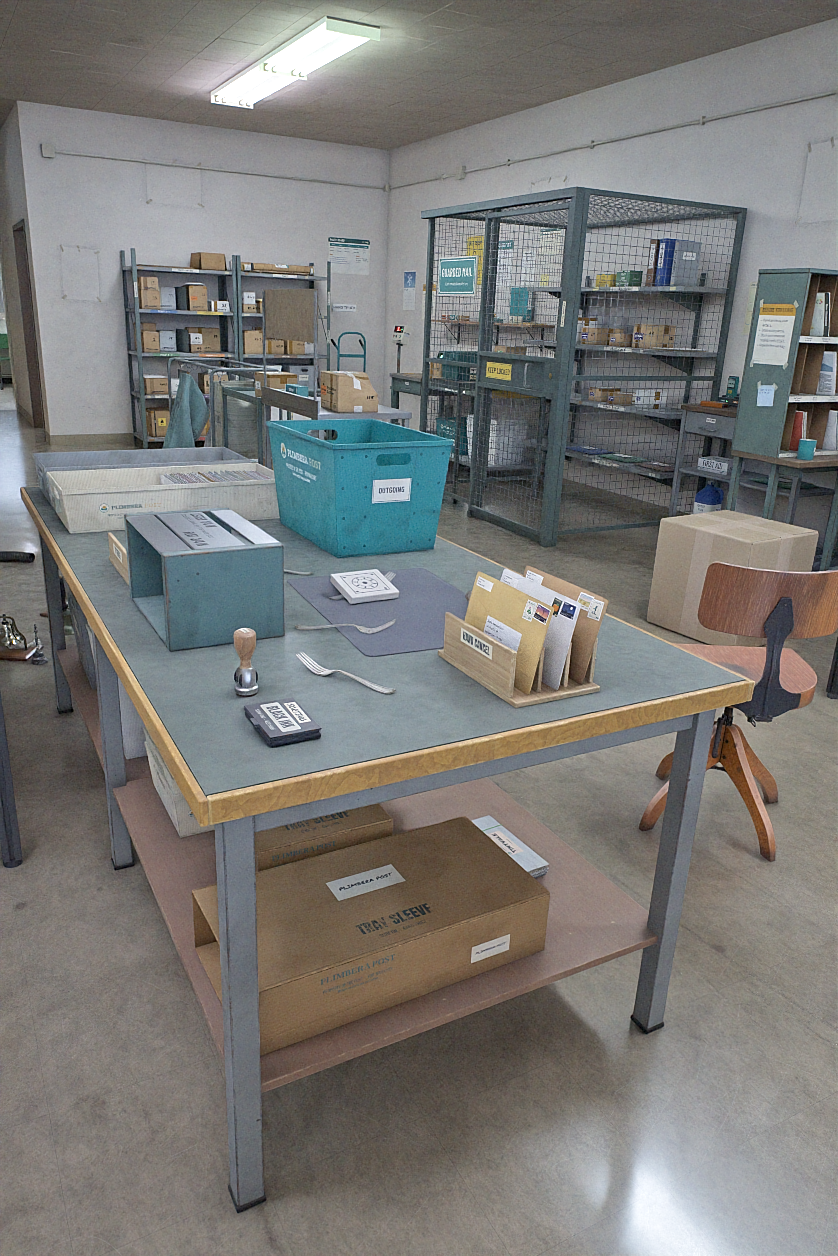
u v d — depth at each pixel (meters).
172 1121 1.600
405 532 2.301
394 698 1.441
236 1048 1.331
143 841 2.008
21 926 2.080
